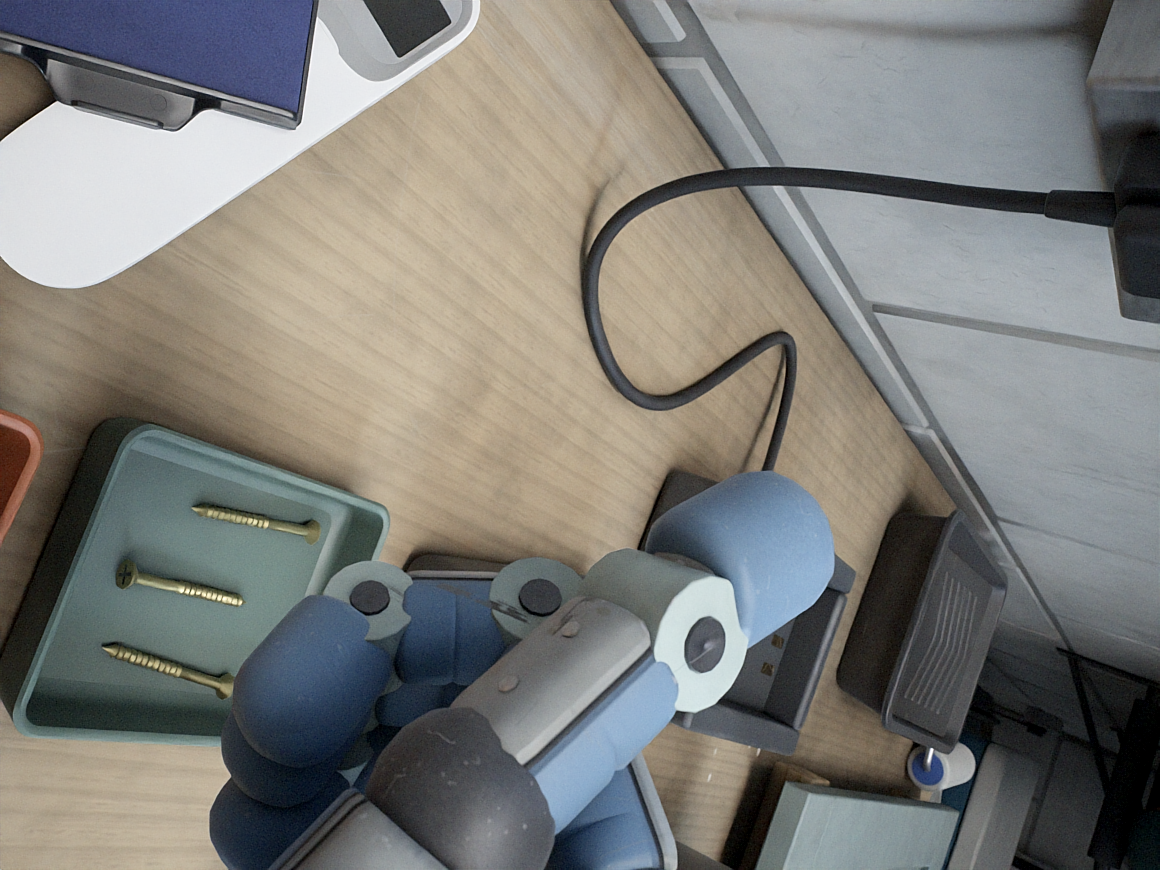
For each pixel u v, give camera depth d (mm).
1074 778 3221
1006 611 1413
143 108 221
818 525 110
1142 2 258
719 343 501
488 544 394
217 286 275
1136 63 253
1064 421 613
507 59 341
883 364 654
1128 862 1421
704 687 103
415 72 251
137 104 220
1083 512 783
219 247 273
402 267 326
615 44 384
